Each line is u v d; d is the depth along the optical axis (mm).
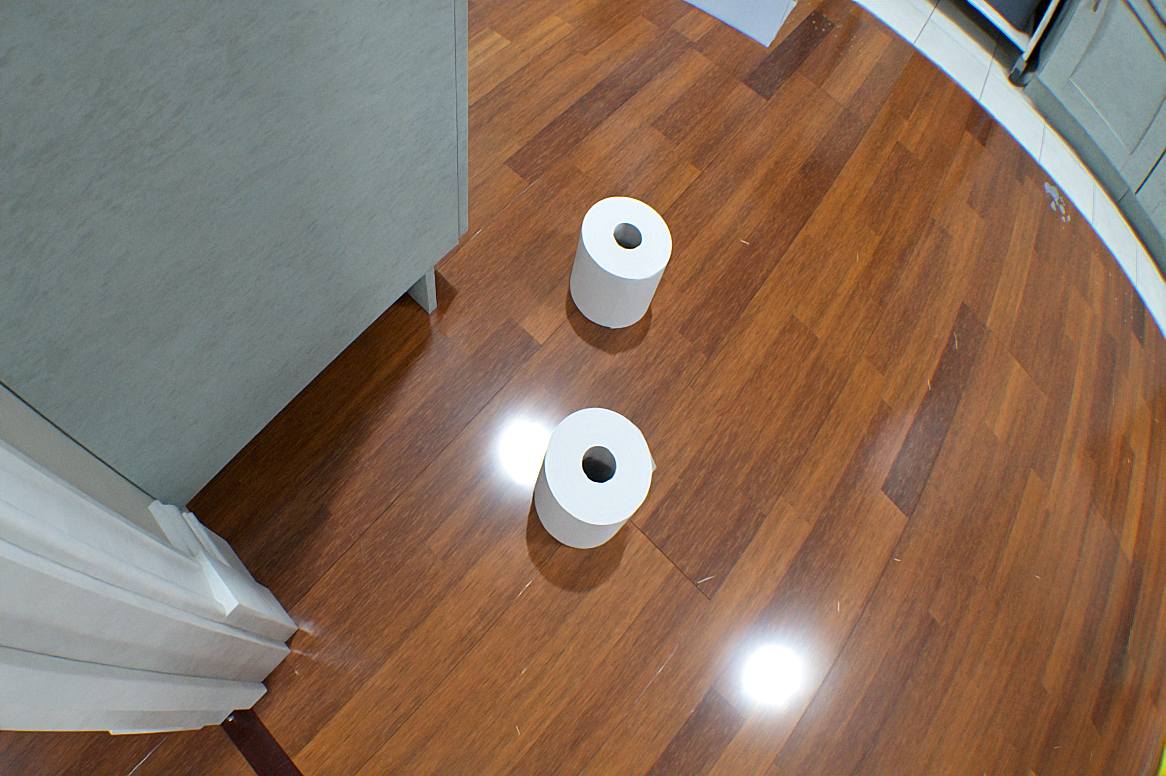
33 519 263
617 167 952
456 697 670
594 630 694
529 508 751
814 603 692
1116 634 614
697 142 975
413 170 615
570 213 917
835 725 633
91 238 372
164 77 342
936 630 665
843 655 665
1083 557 675
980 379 801
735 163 958
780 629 683
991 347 822
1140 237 940
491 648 690
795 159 964
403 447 784
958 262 886
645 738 645
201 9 330
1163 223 807
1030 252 900
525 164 956
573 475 650
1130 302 862
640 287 758
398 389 814
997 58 1144
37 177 313
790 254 888
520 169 952
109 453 513
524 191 934
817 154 970
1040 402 781
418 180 633
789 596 698
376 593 717
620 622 697
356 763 643
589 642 689
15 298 347
